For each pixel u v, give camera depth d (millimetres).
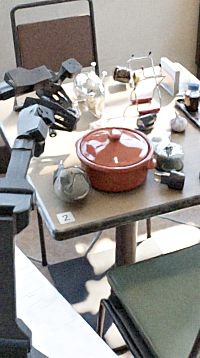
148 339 1722
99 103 2158
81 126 2143
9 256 1323
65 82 3050
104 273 2532
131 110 2221
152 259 1973
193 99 2173
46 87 1815
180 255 1981
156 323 1758
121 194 1834
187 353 1676
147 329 1747
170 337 1717
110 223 1749
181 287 1867
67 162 1972
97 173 1819
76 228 1722
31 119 1552
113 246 2694
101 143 1857
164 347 1694
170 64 2297
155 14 3044
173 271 1918
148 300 1827
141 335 1773
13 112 2229
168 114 2194
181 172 1915
